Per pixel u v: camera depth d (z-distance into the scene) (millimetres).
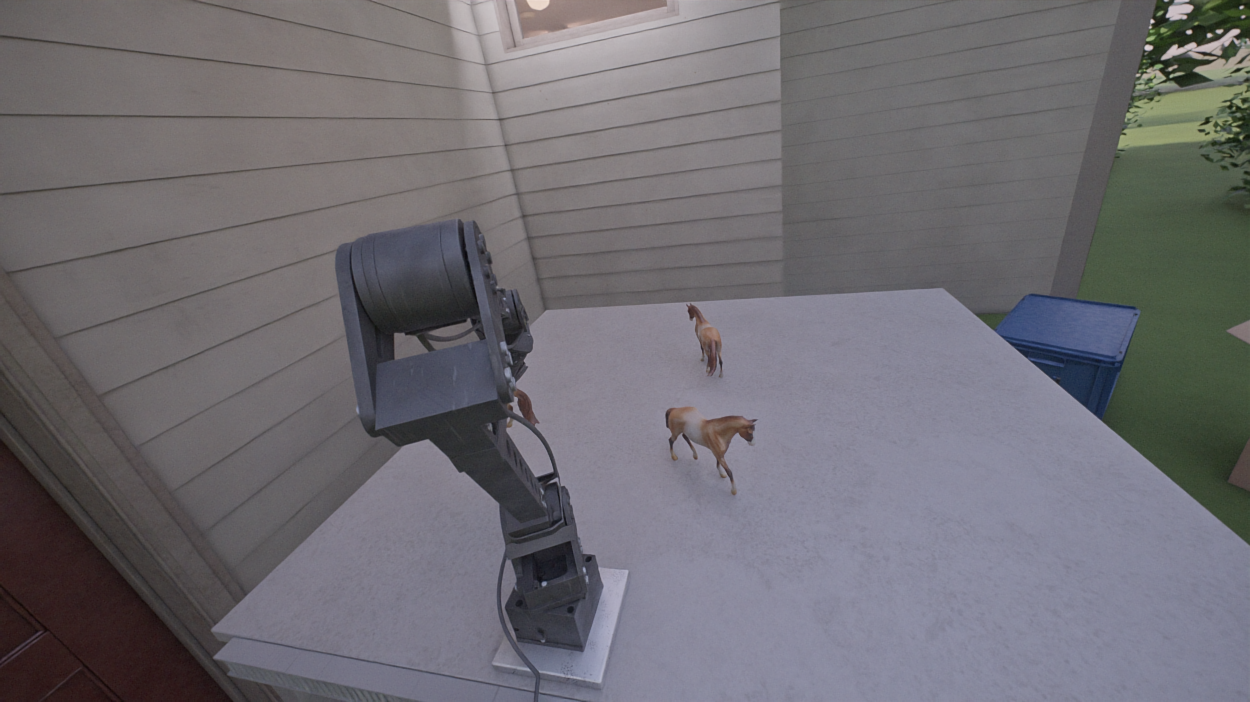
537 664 548
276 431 1074
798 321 1383
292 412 1111
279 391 1084
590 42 1892
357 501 900
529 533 526
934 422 872
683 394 1093
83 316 771
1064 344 1769
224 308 978
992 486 714
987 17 2190
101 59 807
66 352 751
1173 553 578
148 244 860
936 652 513
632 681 531
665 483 823
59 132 754
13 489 757
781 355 1202
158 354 866
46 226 735
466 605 653
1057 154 2362
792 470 808
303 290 1152
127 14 844
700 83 1869
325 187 1225
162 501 852
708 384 1119
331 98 1255
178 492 888
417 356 273
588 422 1040
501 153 2121
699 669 532
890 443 836
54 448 741
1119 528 619
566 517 555
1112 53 2152
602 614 594
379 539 796
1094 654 490
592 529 749
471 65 1916
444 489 895
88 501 796
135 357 834
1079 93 2238
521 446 991
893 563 619
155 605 905
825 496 743
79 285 769
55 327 739
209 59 969
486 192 1983
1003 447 787
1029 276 2636
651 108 1948
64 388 735
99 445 774
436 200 1662
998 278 2676
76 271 766
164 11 899
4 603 749
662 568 663
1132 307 1947
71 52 772
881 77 2382
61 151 755
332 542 806
